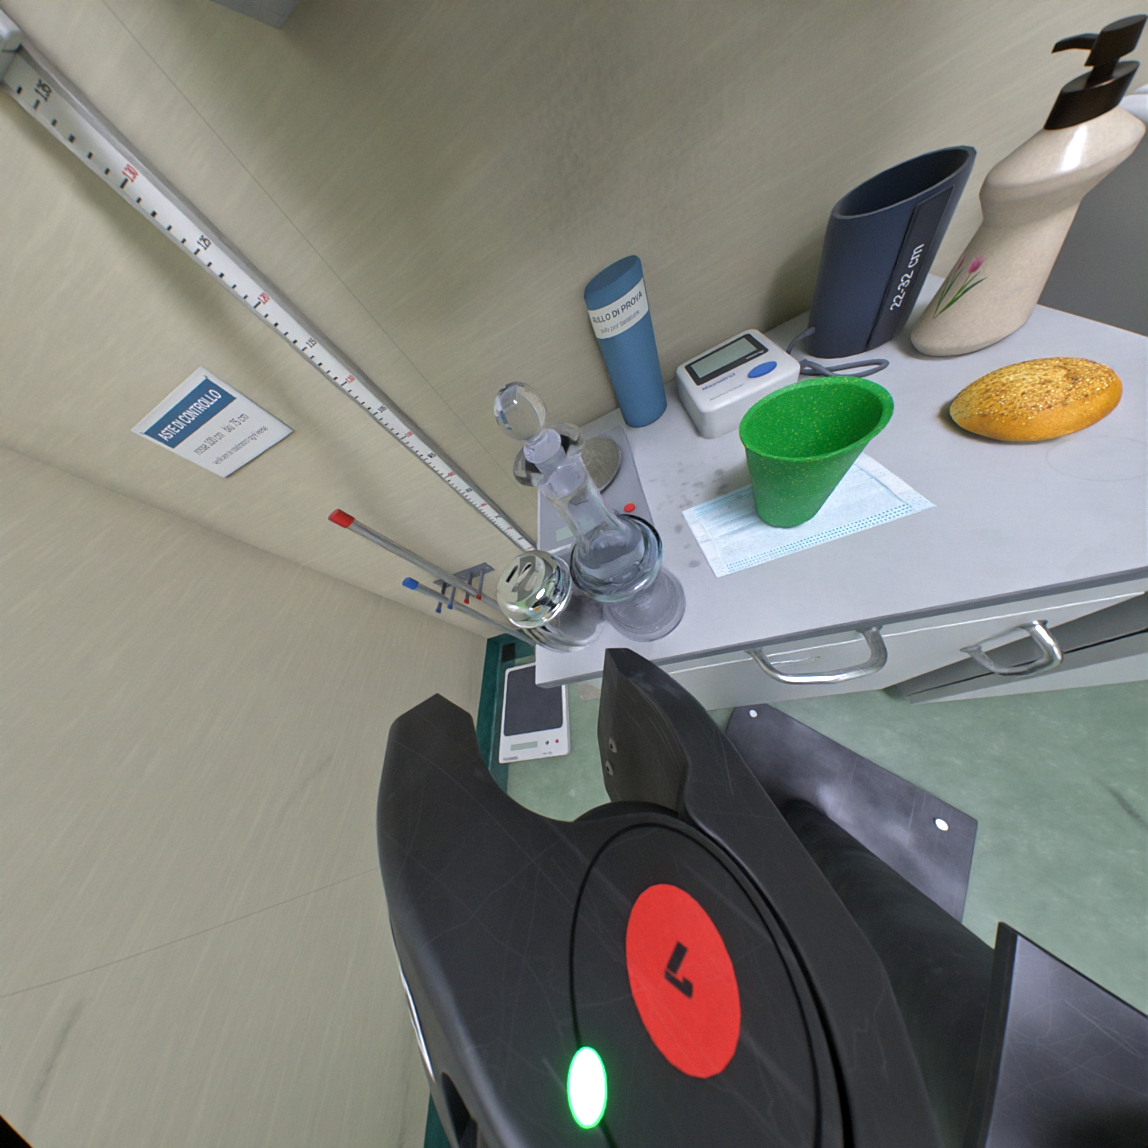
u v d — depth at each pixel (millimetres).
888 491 257
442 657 1139
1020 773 677
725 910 55
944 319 282
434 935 50
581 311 411
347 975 671
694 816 69
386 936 750
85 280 355
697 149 315
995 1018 132
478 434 545
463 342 428
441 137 296
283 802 655
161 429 492
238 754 618
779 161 327
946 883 639
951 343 286
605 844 63
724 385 355
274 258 351
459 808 68
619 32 263
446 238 348
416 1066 734
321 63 263
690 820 70
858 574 235
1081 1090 116
